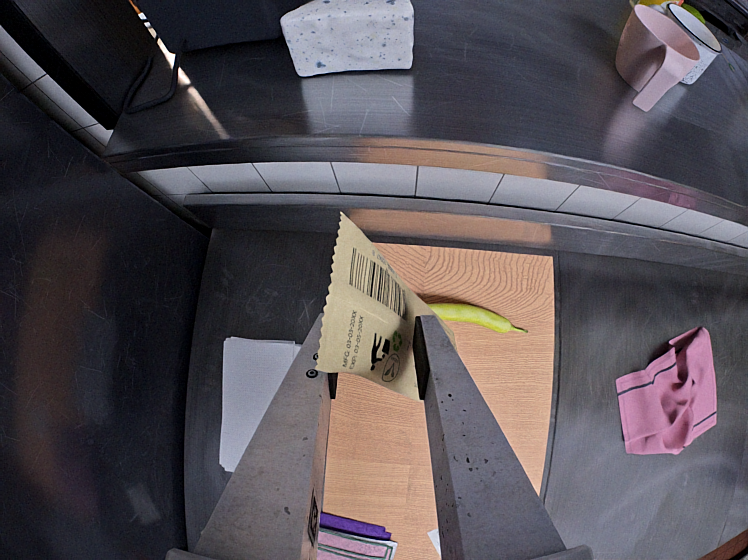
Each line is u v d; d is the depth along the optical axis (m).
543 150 0.245
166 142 0.271
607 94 0.260
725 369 0.429
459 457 0.082
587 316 0.483
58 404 0.238
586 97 0.259
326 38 0.233
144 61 0.302
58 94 0.230
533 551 0.055
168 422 0.448
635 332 0.469
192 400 0.485
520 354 0.476
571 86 0.262
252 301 0.520
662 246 0.422
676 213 0.386
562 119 0.253
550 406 0.453
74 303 0.275
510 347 0.480
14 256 0.189
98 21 0.205
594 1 0.307
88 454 0.269
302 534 0.061
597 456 0.426
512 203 0.459
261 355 0.436
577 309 0.487
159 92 0.292
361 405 0.472
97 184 0.294
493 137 0.250
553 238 0.464
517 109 0.256
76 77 0.214
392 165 0.400
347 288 0.123
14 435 0.168
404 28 0.221
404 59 0.255
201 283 0.533
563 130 0.250
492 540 0.060
